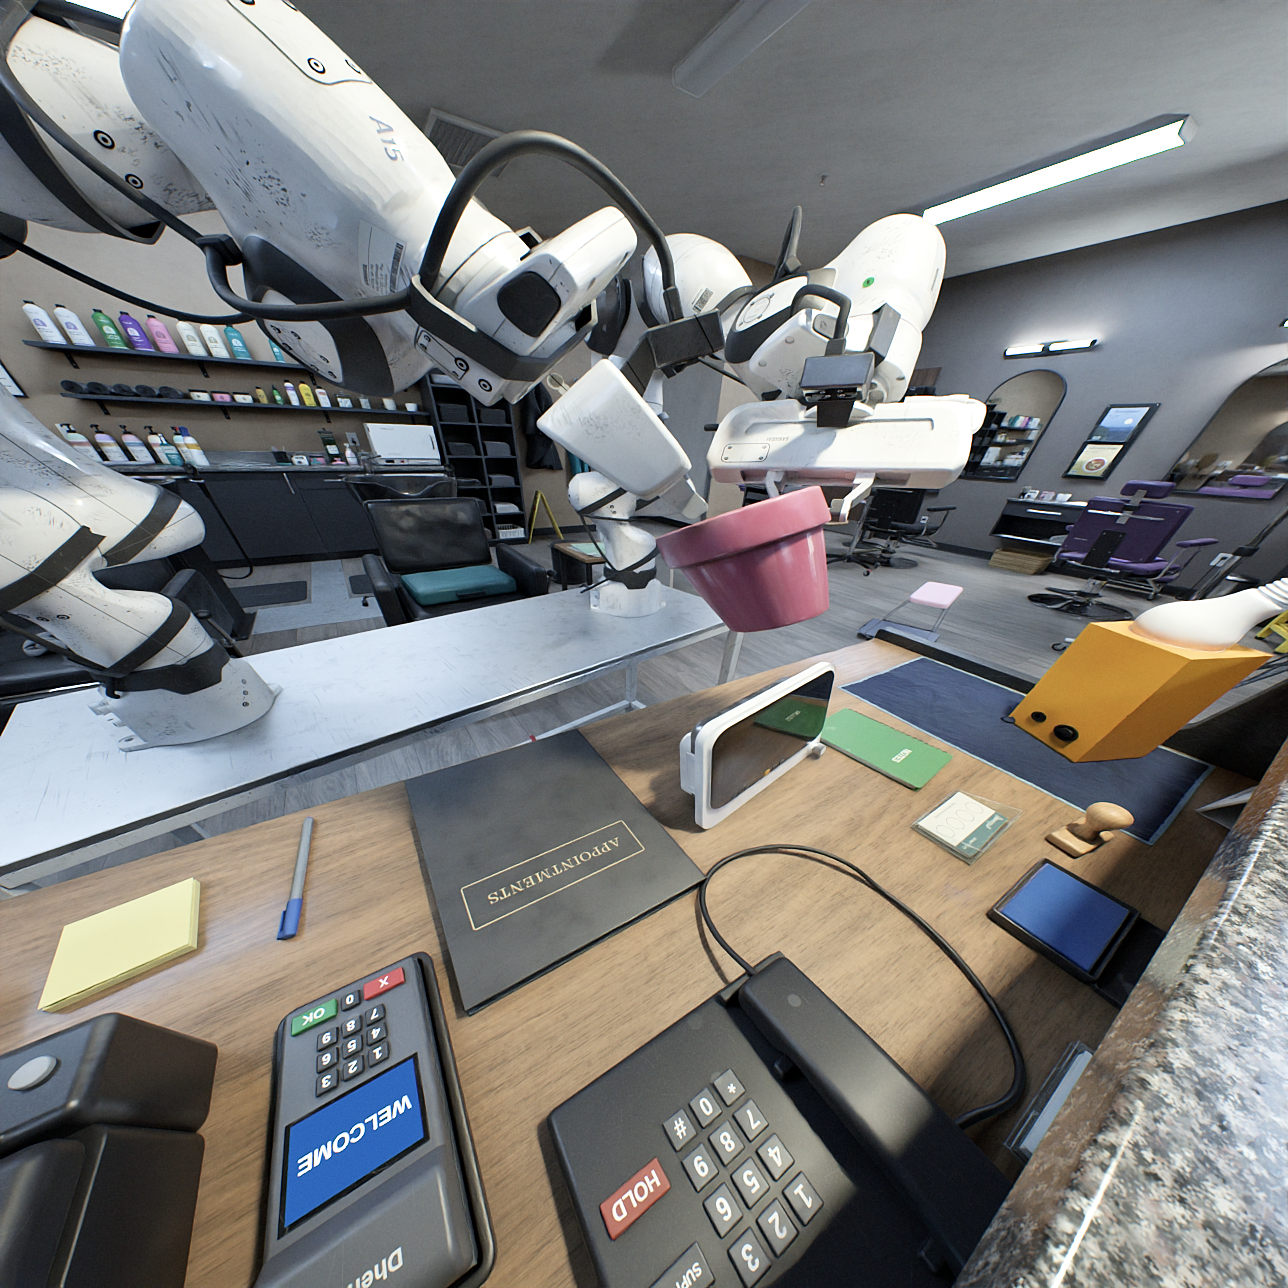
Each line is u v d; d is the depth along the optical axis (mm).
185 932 348
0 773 510
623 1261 204
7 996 315
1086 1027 318
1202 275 2850
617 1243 209
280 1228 206
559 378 313
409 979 307
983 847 459
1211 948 139
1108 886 422
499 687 717
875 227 356
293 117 167
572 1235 228
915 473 337
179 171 277
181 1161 230
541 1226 231
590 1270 219
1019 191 2465
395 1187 214
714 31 1608
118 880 396
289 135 170
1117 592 3477
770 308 388
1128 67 1713
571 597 1125
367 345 250
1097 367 3350
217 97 163
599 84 1884
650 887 389
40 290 2430
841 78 1810
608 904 373
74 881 394
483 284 207
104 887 390
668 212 2933
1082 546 2816
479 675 750
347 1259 192
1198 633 477
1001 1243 94
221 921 367
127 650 492
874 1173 227
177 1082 247
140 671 508
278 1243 202
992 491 4145
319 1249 195
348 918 372
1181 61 1679
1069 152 2210
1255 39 1580
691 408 4579
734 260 503
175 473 2834
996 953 363
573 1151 239
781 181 2540
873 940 369
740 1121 246
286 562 3479
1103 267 3169
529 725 1653
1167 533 2458
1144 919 385
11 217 344
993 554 4041
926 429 336
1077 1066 289
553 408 218
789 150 2268
